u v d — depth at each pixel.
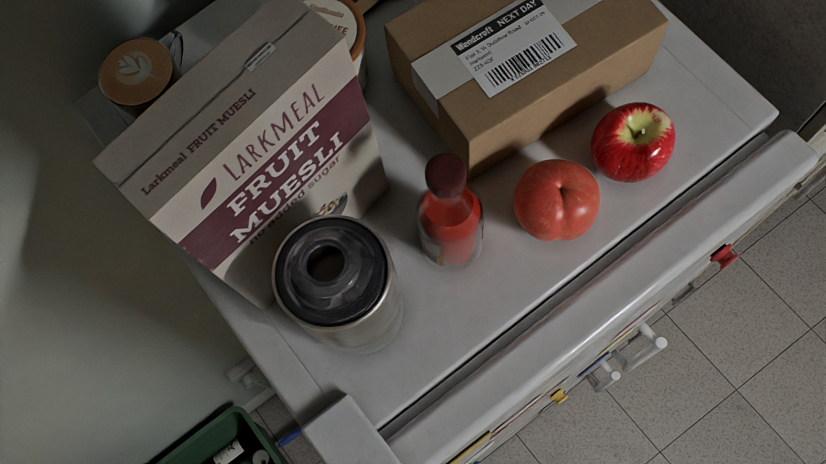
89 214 1.123
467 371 0.741
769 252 2.513
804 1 0.719
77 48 0.860
